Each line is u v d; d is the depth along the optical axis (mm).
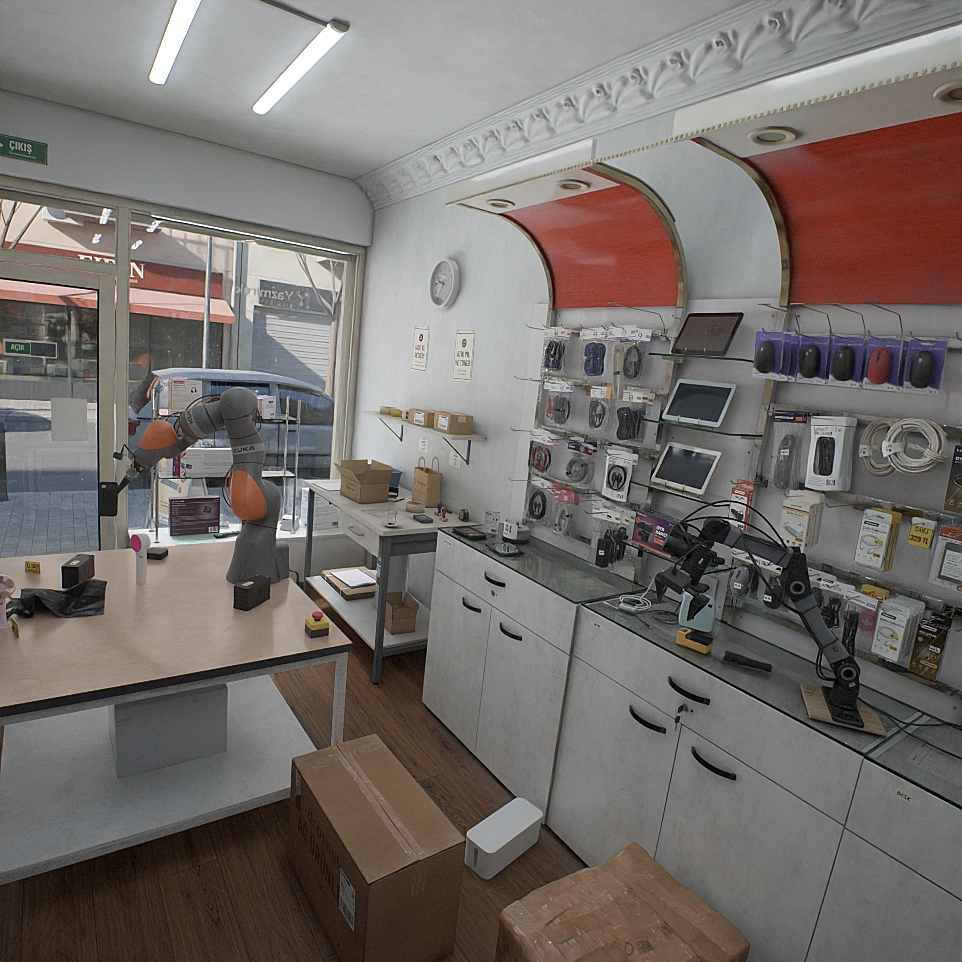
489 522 2983
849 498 1813
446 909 1775
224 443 7451
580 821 2216
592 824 2165
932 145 1392
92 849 1796
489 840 2156
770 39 1942
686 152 2308
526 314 3125
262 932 1825
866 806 1403
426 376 3978
